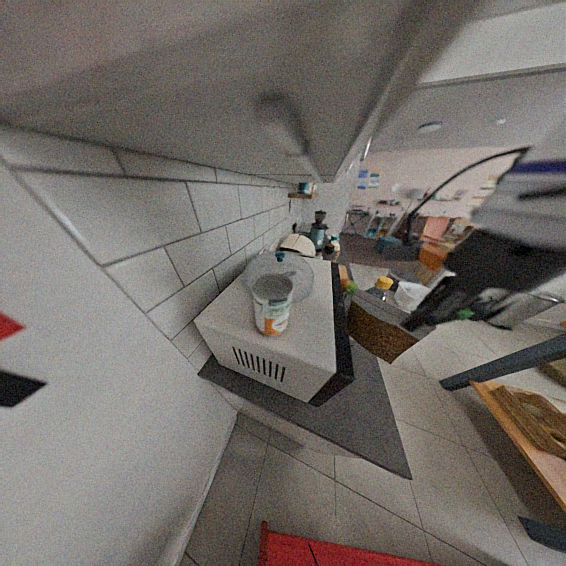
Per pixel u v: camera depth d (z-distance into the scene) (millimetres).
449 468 827
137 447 292
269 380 358
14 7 51
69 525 211
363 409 369
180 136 125
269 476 786
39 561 189
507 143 2991
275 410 363
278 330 252
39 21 51
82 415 197
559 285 1497
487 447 900
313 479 782
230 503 716
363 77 54
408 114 2015
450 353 1425
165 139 135
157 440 341
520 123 2158
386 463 297
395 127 2430
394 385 1174
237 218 444
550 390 1176
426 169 3805
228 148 159
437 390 1153
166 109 81
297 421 347
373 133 107
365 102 69
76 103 78
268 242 793
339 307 332
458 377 1076
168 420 361
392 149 3676
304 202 1685
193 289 334
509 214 117
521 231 112
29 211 130
